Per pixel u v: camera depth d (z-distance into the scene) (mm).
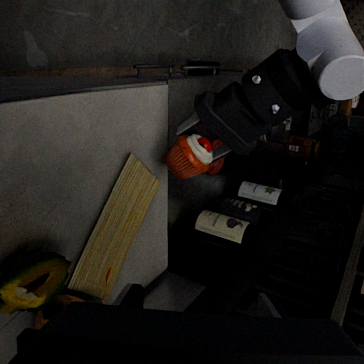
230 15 2617
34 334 107
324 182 2116
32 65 1304
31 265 369
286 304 1039
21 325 442
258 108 439
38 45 1303
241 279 1144
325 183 2098
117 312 104
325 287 1116
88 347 86
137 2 1719
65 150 450
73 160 466
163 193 681
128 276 639
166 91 615
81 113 459
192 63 1253
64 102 431
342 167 2431
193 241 873
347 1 4745
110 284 578
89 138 483
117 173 551
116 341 87
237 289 1093
